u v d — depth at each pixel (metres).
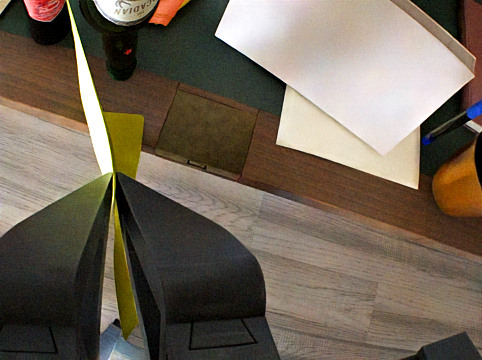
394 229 0.363
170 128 0.330
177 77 0.344
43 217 0.089
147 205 0.105
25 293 0.063
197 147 0.332
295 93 0.367
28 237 0.077
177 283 0.071
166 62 0.345
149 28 0.350
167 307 0.070
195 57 0.353
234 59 0.362
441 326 1.194
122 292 0.139
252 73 0.362
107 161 0.224
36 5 0.267
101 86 0.326
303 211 1.181
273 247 1.131
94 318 0.099
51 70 0.318
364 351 1.110
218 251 0.081
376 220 0.354
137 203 0.107
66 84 0.318
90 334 0.096
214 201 1.125
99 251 0.114
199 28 0.362
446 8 0.473
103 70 0.330
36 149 1.040
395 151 0.378
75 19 0.336
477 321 1.236
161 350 0.079
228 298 0.074
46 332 0.063
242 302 0.074
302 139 0.355
